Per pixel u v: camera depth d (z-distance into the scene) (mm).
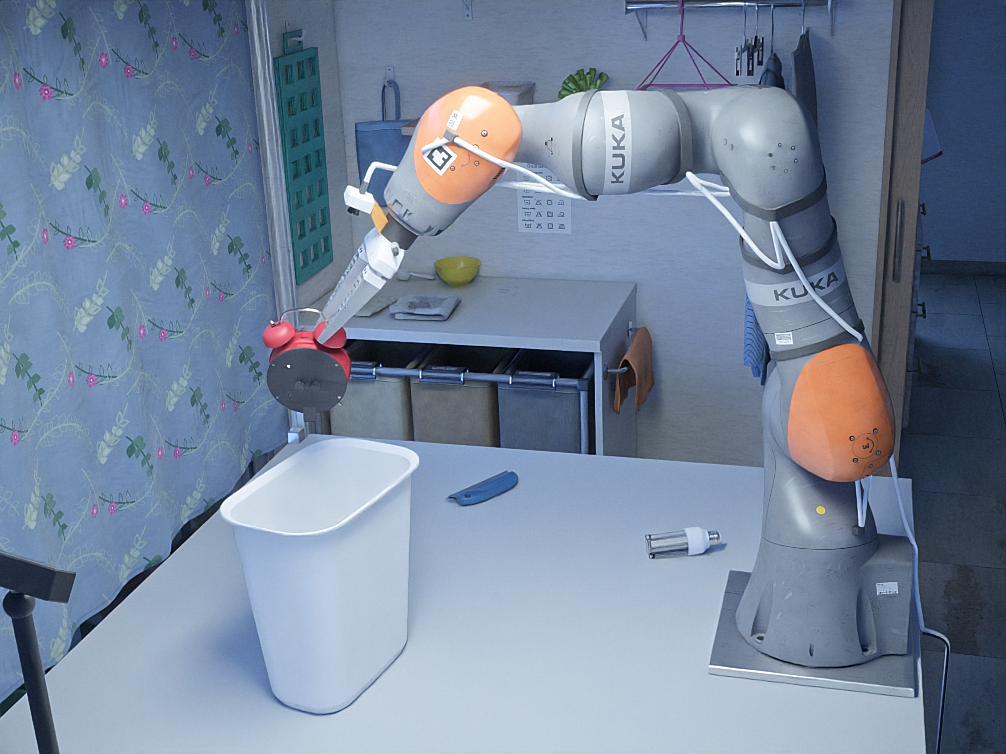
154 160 2213
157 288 2264
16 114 1849
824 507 1867
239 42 2500
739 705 1820
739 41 3179
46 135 1930
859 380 1727
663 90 1685
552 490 2500
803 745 1730
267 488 1857
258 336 2639
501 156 1628
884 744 1725
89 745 1793
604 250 3467
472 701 1855
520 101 3202
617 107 1630
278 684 1839
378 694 1881
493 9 3317
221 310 2506
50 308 1950
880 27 3079
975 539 3896
